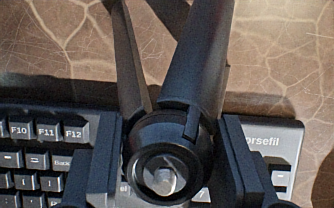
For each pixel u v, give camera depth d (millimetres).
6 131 296
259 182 111
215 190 138
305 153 327
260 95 308
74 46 292
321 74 302
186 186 123
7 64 297
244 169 115
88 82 303
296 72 302
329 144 324
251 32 290
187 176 119
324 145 325
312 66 300
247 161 119
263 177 126
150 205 324
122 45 194
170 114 124
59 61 296
